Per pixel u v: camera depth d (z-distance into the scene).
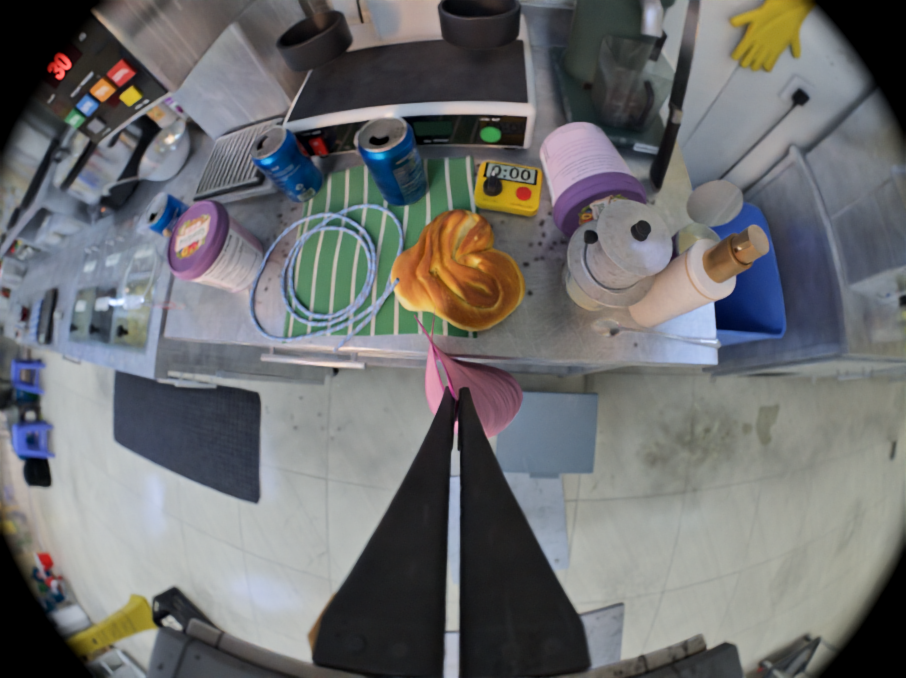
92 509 1.312
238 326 0.414
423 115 0.342
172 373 1.366
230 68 0.297
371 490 1.198
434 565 0.070
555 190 0.330
